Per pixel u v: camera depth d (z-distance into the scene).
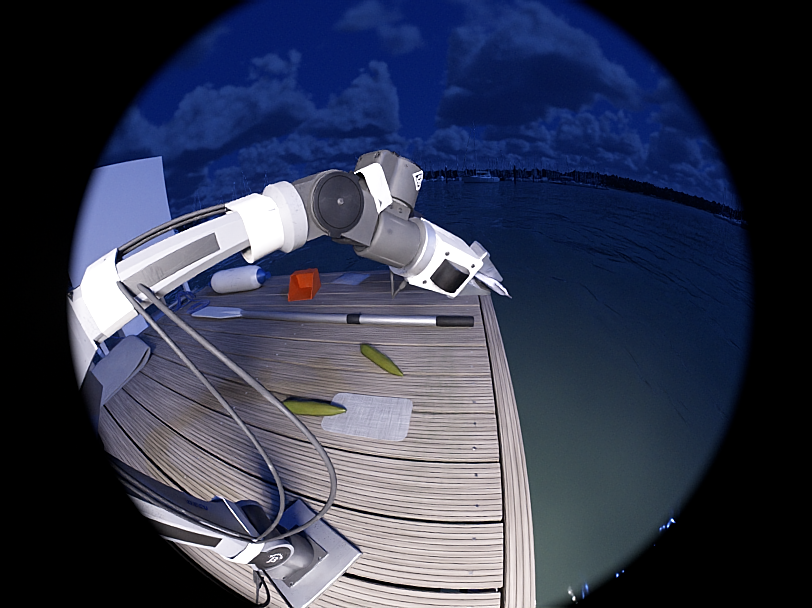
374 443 0.463
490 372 0.625
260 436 0.464
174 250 0.100
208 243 0.117
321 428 0.498
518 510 0.297
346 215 0.193
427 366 0.672
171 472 0.312
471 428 0.477
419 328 0.844
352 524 0.302
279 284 1.364
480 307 0.973
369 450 0.447
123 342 0.656
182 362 0.707
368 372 0.668
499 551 0.238
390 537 0.282
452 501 0.336
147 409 0.476
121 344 0.640
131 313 0.083
